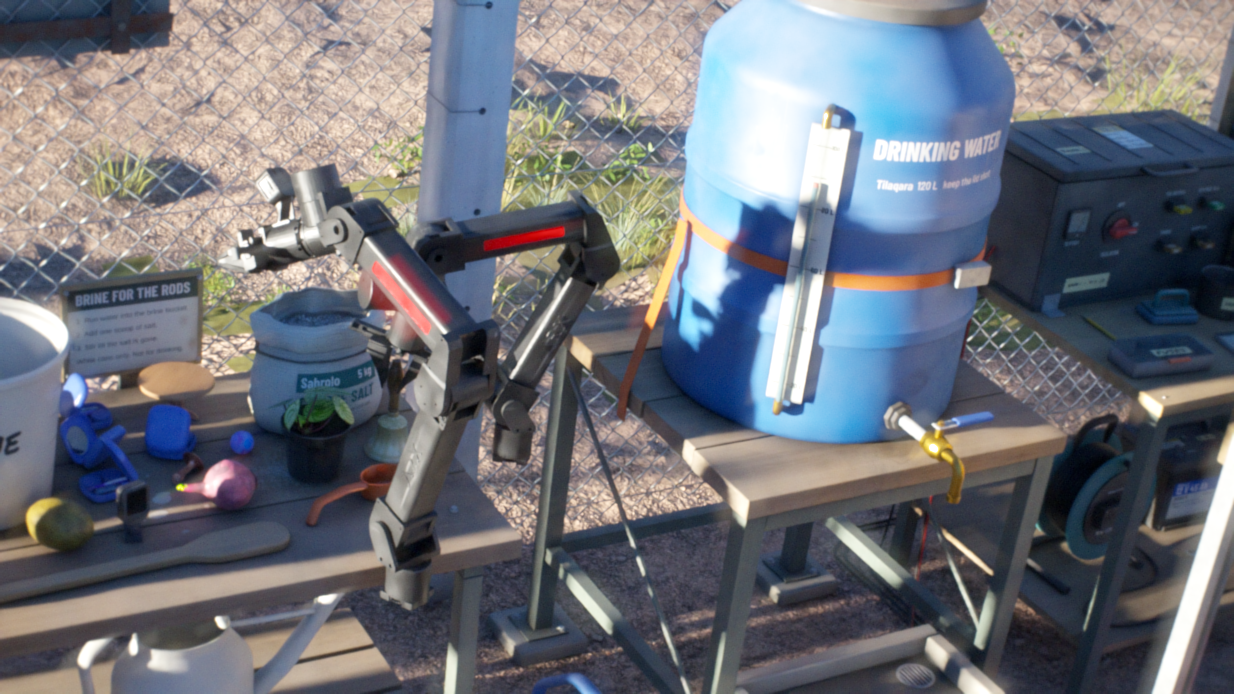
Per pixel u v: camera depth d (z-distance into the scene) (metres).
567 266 2.792
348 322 2.847
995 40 7.411
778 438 3.072
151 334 2.938
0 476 2.524
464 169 3.326
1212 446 4.001
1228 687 3.791
